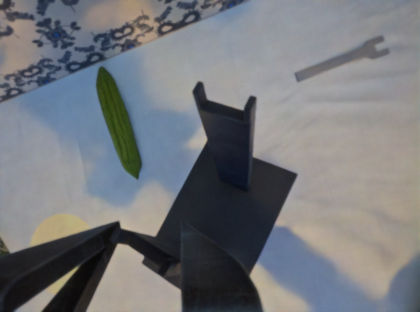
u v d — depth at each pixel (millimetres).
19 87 432
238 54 367
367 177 317
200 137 371
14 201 443
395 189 309
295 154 339
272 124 348
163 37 397
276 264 335
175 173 377
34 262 85
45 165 432
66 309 102
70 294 108
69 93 431
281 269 333
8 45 338
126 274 384
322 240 324
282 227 336
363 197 316
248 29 366
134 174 370
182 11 356
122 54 412
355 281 312
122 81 409
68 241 106
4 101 462
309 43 344
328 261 320
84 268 118
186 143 376
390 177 311
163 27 377
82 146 418
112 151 404
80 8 309
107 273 391
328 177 327
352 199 319
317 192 329
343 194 322
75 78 430
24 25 313
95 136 413
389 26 323
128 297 380
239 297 59
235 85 364
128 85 405
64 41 355
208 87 374
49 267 87
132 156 363
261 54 359
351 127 325
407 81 314
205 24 382
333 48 337
